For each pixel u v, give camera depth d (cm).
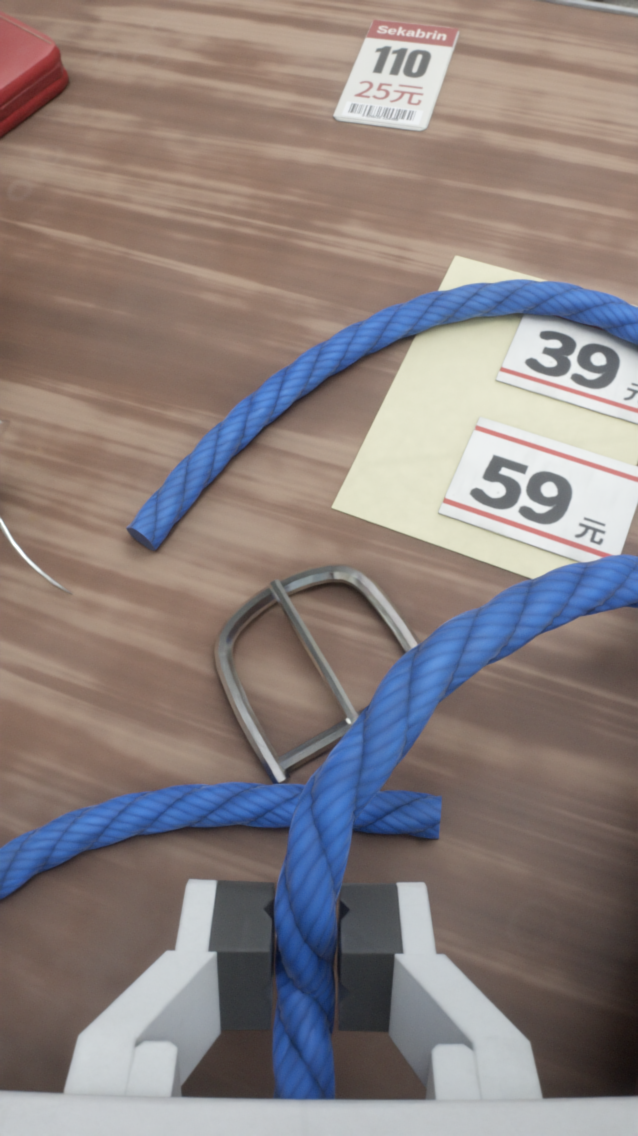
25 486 27.4
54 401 28.8
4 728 24.1
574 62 34.1
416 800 21.6
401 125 33.0
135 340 29.6
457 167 32.0
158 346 29.4
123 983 21.1
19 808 23.1
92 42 36.8
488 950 20.9
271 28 36.3
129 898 22.0
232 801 21.8
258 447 27.4
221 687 24.2
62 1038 20.7
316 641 24.6
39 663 24.9
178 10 37.3
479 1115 10.6
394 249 30.5
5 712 24.3
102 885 22.2
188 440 27.7
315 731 23.5
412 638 23.8
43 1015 20.9
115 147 33.8
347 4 36.6
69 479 27.4
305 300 29.8
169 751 23.5
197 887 15.1
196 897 14.9
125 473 27.4
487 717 23.3
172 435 27.8
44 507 27.1
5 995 21.2
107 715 24.1
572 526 25.3
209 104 34.5
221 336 29.4
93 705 24.2
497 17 35.6
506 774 22.7
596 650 23.9
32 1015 20.9
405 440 27.1
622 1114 10.6
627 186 31.0
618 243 29.9
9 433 28.3
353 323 29.2
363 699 23.8
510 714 23.3
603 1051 19.8
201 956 13.7
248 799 21.8
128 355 29.3
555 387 27.4
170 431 27.9
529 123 32.7
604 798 22.2
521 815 22.2
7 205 32.9
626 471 26.0
